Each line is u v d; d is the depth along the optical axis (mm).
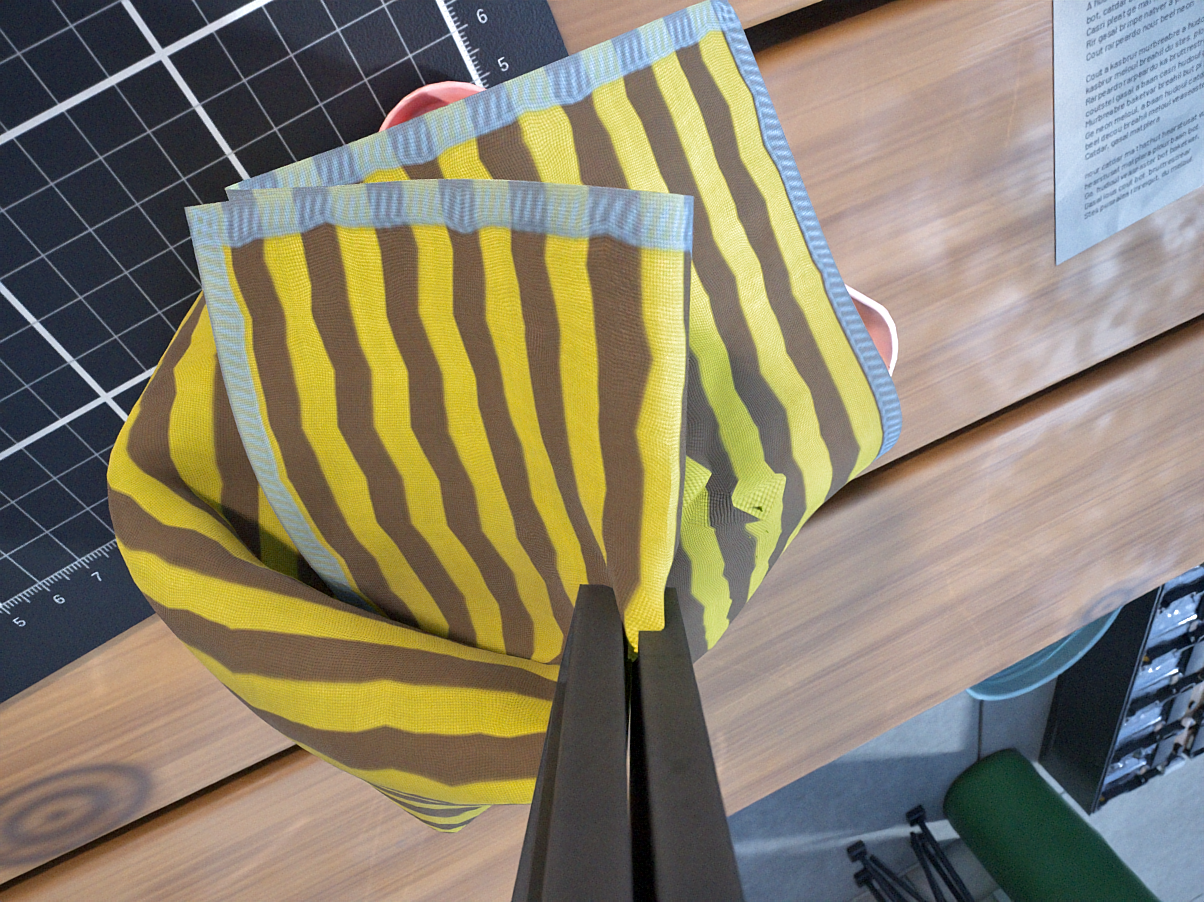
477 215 93
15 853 250
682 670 79
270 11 170
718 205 129
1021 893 1891
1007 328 291
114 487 117
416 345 105
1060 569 377
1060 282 290
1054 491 347
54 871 264
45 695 228
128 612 222
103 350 189
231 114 176
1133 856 2768
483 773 100
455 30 183
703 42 128
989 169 256
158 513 116
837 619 337
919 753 1943
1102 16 243
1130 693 1816
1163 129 272
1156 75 261
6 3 155
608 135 118
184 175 178
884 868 2026
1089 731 1958
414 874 320
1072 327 303
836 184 239
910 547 331
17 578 207
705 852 53
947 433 307
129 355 192
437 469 112
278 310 112
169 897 280
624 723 68
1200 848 2968
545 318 89
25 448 193
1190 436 363
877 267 259
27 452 194
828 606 331
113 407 196
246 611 109
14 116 163
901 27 223
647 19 199
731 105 131
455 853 322
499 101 113
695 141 126
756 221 133
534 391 94
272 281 111
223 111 175
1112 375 326
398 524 120
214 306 116
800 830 1919
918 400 293
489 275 94
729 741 351
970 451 316
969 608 366
